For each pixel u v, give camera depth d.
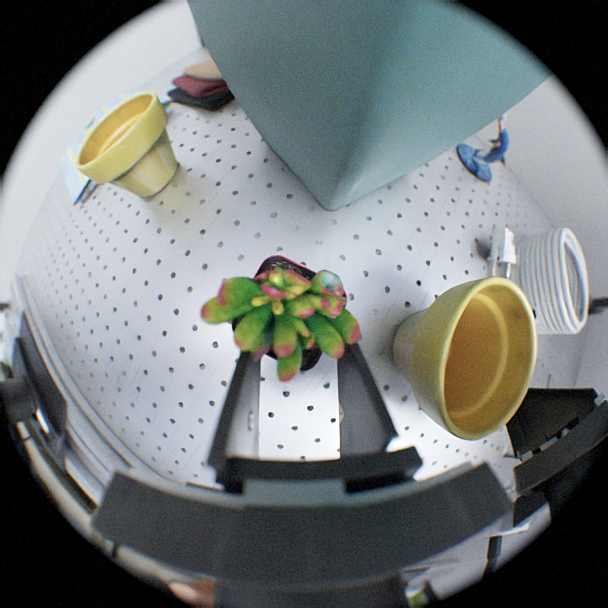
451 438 0.174
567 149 0.099
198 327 0.173
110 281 0.170
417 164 0.154
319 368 0.176
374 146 0.065
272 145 0.171
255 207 0.188
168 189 0.185
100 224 0.176
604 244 0.120
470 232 0.201
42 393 0.100
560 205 0.181
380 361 0.179
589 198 0.111
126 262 0.174
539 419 0.075
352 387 0.077
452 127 0.078
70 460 0.100
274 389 0.171
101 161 0.090
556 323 0.135
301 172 0.155
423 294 0.188
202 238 0.182
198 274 0.178
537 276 0.151
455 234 0.199
